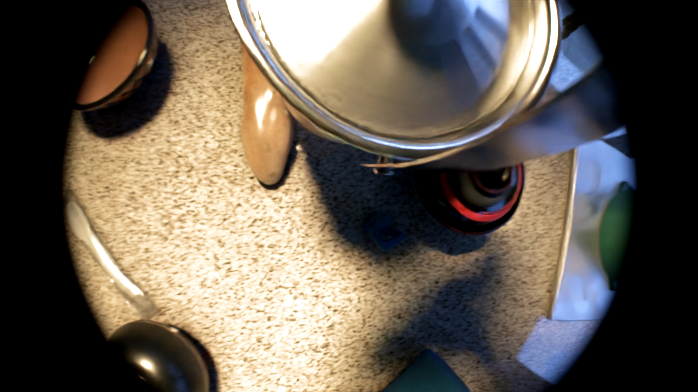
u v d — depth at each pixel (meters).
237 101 0.294
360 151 0.308
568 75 0.361
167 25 0.290
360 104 0.100
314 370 0.282
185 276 0.272
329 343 0.286
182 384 0.203
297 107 0.084
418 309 0.302
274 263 0.286
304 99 0.085
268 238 0.287
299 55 0.093
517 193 0.247
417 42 0.096
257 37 0.079
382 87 0.099
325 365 0.284
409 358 0.296
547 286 0.327
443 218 0.250
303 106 0.085
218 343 0.271
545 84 0.102
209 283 0.275
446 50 0.099
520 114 0.102
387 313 0.297
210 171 0.285
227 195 0.285
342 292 0.293
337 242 0.296
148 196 0.273
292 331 0.282
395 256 0.304
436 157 0.055
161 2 0.291
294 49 0.092
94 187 0.265
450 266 0.311
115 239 0.264
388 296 0.299
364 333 0.292
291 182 0.295
